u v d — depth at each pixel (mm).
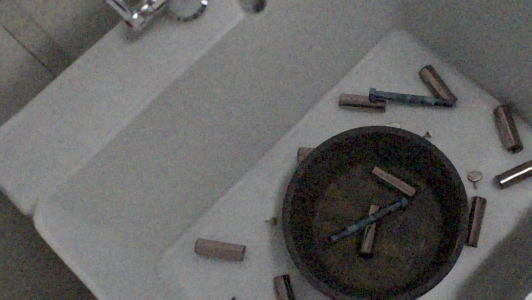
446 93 1148
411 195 1086
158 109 876
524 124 1146
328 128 1168
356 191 1117
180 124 931
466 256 1081
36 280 1212
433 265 1050
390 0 1146
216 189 1110
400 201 1086
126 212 963
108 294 794
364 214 1104
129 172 912
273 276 1090
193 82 895
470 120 1156
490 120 1154
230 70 939
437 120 1160
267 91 1042
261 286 1086
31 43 859
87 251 880
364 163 1126
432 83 1158
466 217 1015
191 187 1050
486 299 1058
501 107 1133
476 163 1131
